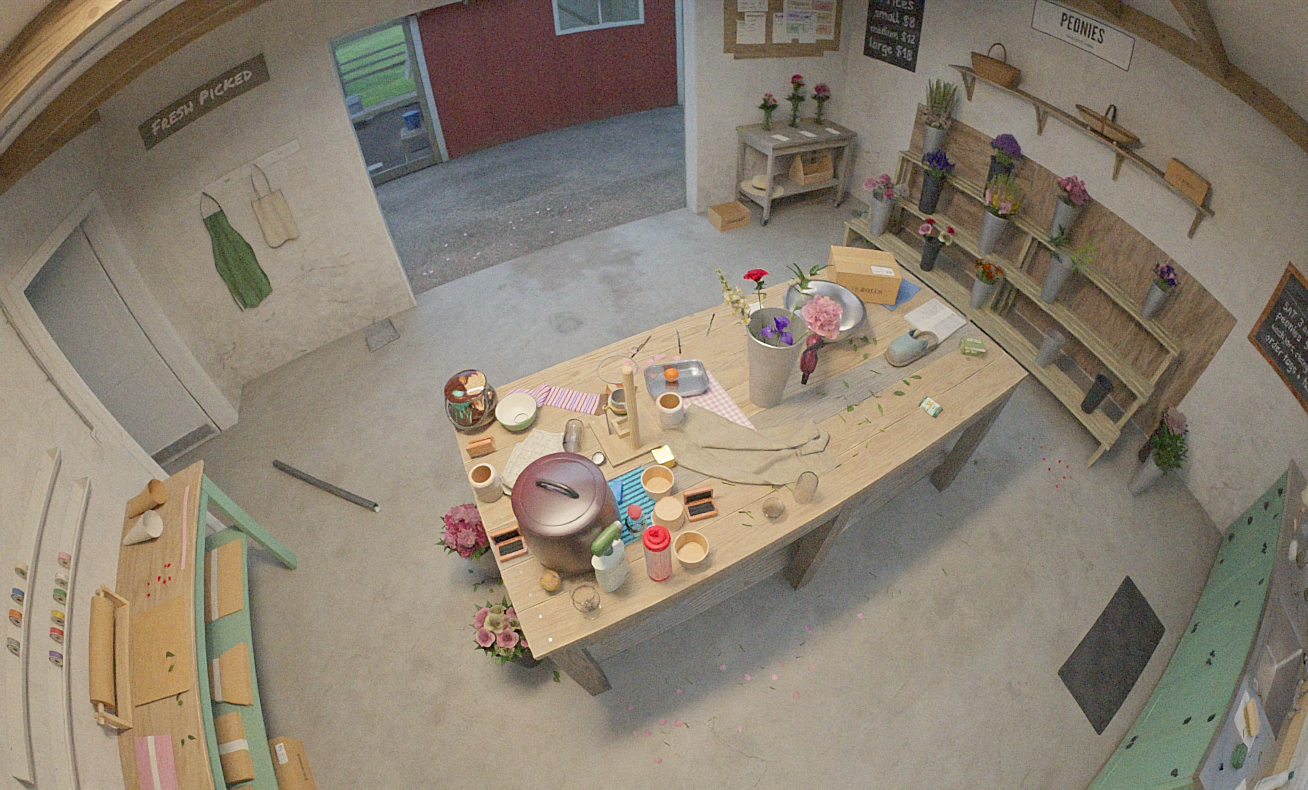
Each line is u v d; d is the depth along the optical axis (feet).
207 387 8.868
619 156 17.894
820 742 5.651
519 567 4.595
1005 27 7.596
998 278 9.168
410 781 5.305
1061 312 8.592
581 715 6.110
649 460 5.354
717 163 13.613
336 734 5.637
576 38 17.850
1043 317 10.517
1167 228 6.301
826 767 5.400
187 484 5.226
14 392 2.692
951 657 6.183
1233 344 5.449
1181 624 5.384
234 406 10.033
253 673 4.879
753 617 6.971
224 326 9.564
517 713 6.113
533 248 13.686
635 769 5.587
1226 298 5.360
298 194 8.759
